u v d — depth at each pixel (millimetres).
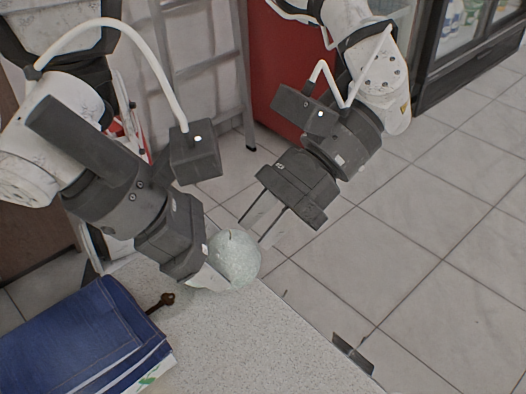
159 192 484
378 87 563
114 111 970
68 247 1916
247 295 690
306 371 602
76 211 452
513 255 1914
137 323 631
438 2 2165
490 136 2543
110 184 435
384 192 2202
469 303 1740
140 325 628
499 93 2885
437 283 1808
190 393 581
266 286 702
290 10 741
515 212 2102
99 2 744
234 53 2074
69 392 563
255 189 2217
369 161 2378
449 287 1794
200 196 2180
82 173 440
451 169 2330
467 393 1487
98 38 787
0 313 1707
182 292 694
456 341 1624
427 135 2549
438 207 2126
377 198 2171
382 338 1632
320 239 1979
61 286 1797
